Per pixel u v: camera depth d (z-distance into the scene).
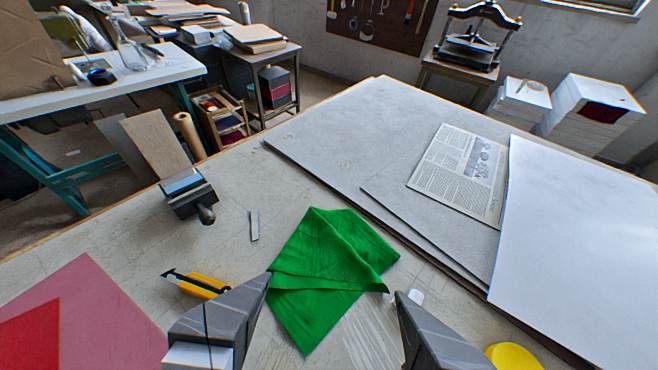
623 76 1.825
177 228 0.561
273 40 1.705
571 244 0.545
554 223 0.583
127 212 0.578
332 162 0.745
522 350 0.425
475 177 0.739
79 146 1.958
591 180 0.763
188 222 0.574
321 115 0.923
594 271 0.503
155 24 1.866
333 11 2.600
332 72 3.119
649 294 0.479
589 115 1.533
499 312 0.489
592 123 1.562
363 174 0.720
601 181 0.767
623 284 0.489
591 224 0.594
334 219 0.598
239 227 0.577
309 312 0.458
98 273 0.479
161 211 0.588
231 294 0.118
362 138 0.844
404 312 0.132
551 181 0.719
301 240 0.554
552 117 1.748
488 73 1.901
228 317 0.100
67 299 0.443
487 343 0.454
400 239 0.584
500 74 2.212
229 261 0.518
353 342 0.437
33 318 0.418
